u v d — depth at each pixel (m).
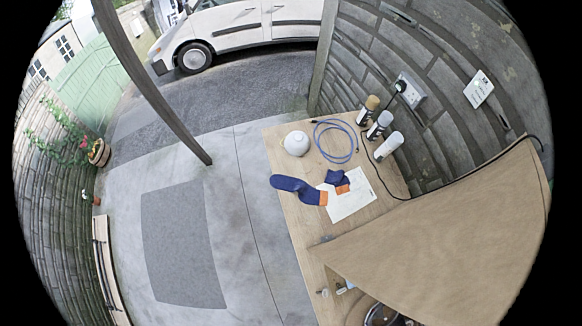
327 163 0.670
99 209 1.166
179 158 1.552
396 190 0.613
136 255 1.025
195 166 1.515
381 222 0.427
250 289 1.032
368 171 0.655
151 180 1.426
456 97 0.273
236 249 1.189
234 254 1.168
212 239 1.214
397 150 0.658
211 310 0.896
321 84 1.275
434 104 0.381
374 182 0.632
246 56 2.441
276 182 0.628
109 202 1.242
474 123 0.227
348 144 0.713
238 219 1.305
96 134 1.463
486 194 0.092
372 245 0.252
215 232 1.244
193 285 0.996
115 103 2.024
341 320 0.375
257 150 1.600
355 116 0.792
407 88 0.451
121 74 2.085
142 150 1.598
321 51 1.053
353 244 0.326
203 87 2.069
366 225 0.504
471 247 0.053
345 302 0.415
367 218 0.565
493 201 0.064
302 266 0.492
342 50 0.817
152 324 0.633
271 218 1.317
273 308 0.954
